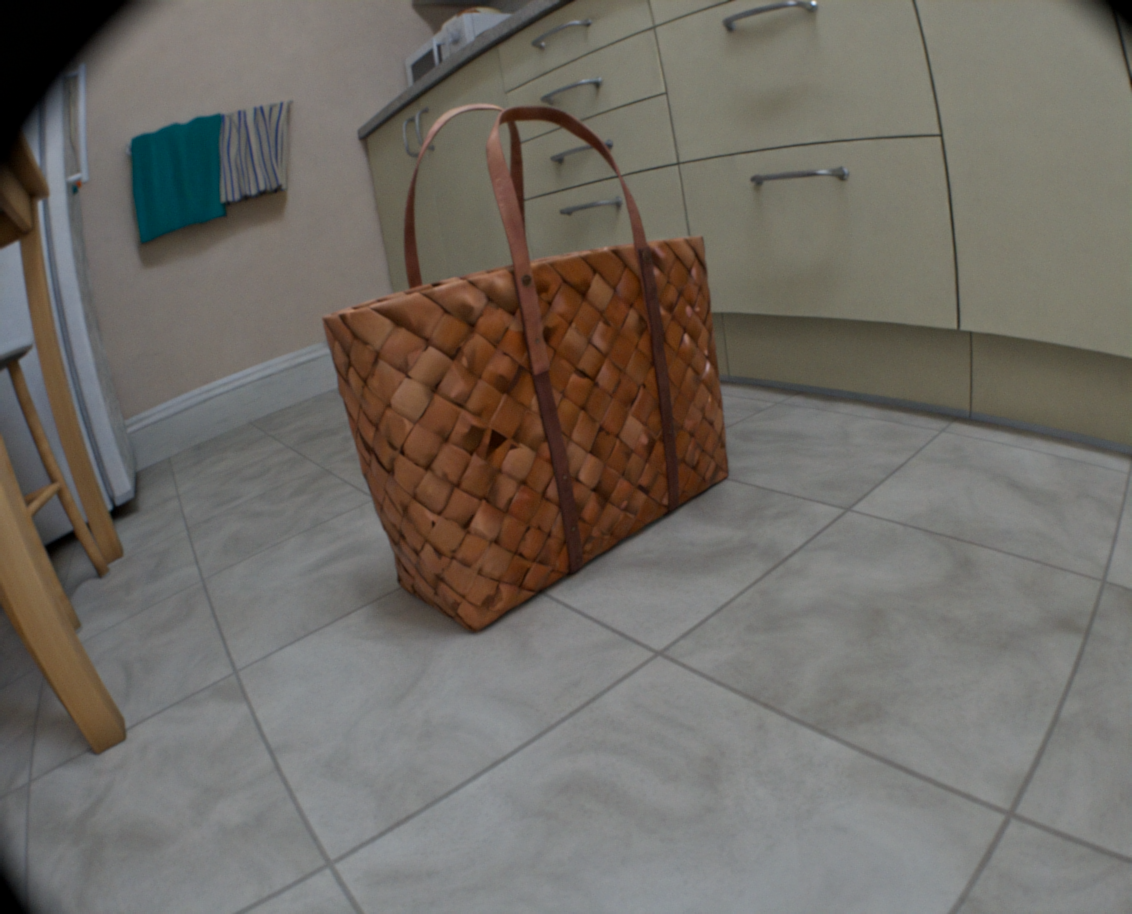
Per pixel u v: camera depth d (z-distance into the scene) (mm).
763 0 738
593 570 655
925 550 584
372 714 488
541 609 603
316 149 1744
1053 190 588
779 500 735
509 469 551
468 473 524
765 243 975
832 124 783
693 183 1023
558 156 1172
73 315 946
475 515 542
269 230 1732
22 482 934
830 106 769
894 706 410
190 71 1321
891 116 709
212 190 1487
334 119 1746
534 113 523
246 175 1540
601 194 1194
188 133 1357
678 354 675
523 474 561
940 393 917
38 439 708
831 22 687
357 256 1975
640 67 973
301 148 1707
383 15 1695
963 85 605
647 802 376
